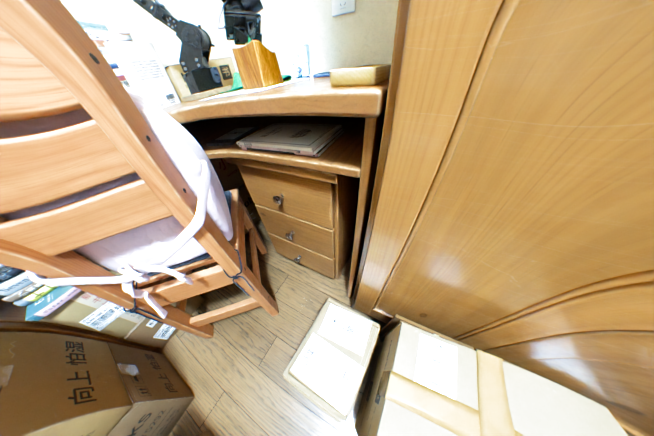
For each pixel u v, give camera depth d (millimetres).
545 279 197
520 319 255
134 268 308
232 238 494
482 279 255
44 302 353
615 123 101
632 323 171
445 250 259
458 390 259
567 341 231
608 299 166
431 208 226
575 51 92
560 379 312
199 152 303
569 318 205
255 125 647
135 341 548
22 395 248
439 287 323
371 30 497
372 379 455
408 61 135
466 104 136
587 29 87
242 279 464
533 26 93
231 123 745
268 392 532
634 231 129
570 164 123
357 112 215
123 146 190
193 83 516
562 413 222
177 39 761
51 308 351
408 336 335
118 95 171
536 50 98
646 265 139
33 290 348
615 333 187
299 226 605
